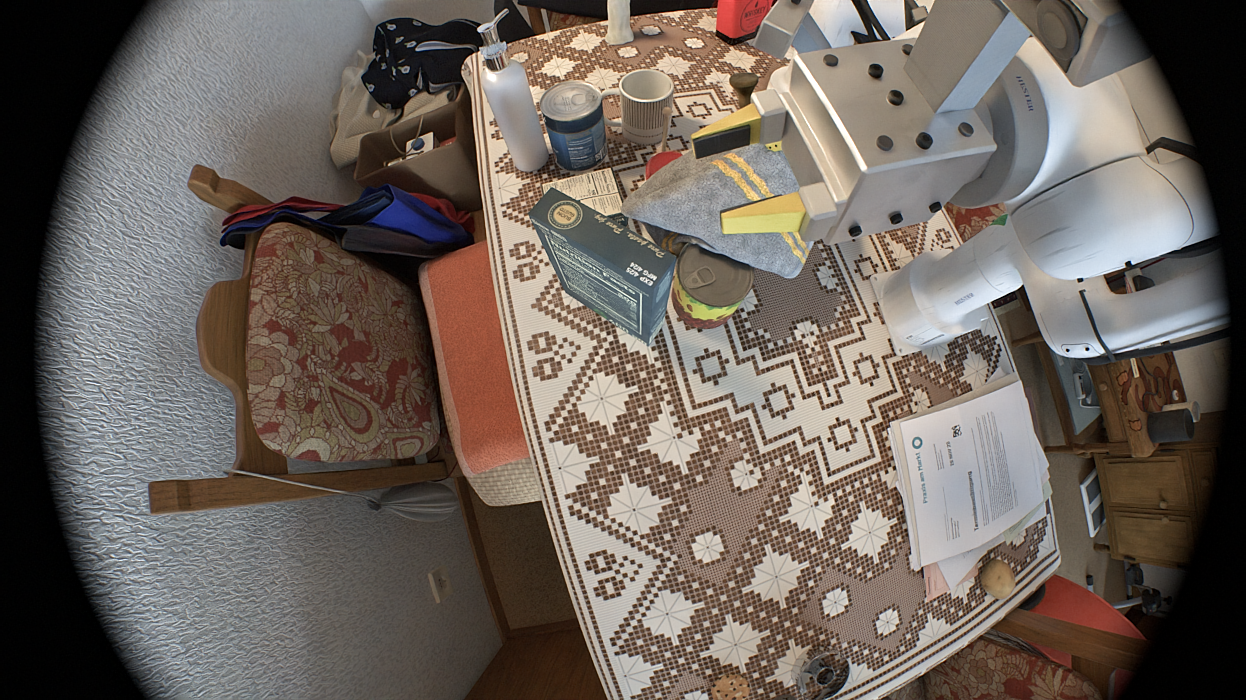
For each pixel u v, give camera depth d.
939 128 0.098
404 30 0.795
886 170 0.103
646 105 0.477
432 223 0.714
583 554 0.418
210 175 0.329
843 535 0.418
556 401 0.465
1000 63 0.072
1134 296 0.163
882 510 0.423
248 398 0.330
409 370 0.647
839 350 0.476
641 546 0.423
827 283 0.500
